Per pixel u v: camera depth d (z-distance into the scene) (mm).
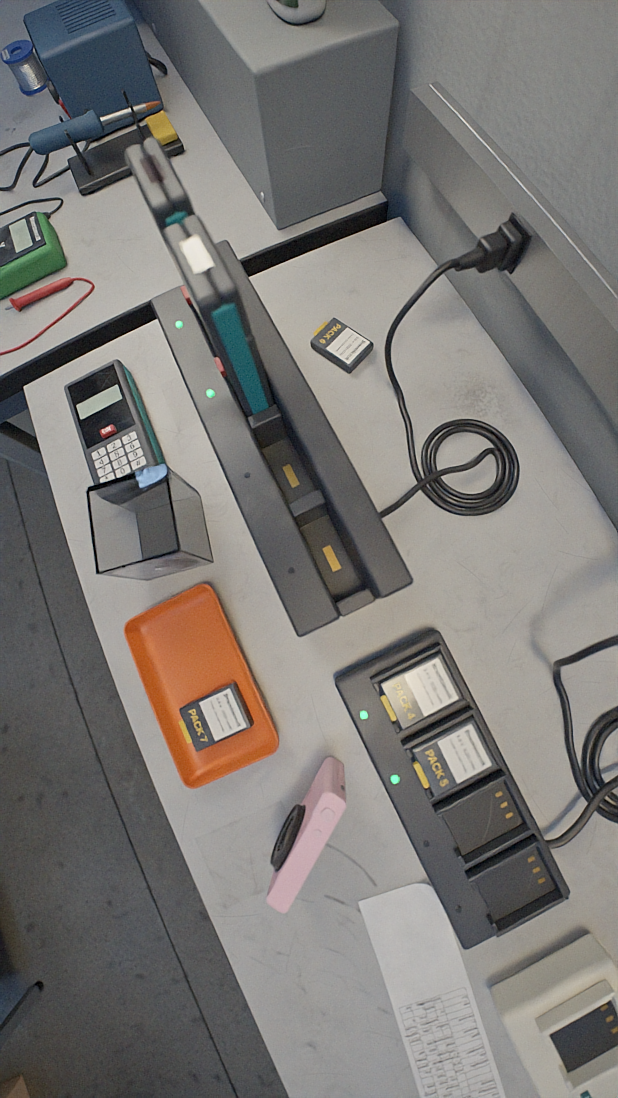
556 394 330
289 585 263
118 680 316
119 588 331
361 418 350
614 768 284
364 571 251
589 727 291
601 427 300
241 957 271
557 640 306
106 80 396
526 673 302
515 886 250
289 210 380
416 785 269
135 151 200
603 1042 223
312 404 262
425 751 260
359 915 274
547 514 326
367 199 402
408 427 339
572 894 269
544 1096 220
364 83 296
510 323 341
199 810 294
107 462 324
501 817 260
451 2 233
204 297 177
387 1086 249
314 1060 255
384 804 289
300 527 313
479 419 345
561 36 189
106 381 340
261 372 249
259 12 276
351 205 401
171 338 305
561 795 283
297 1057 256
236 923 276
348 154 349
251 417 288
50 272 400
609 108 187
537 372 339
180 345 304
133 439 327
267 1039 259
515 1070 247
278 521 271
